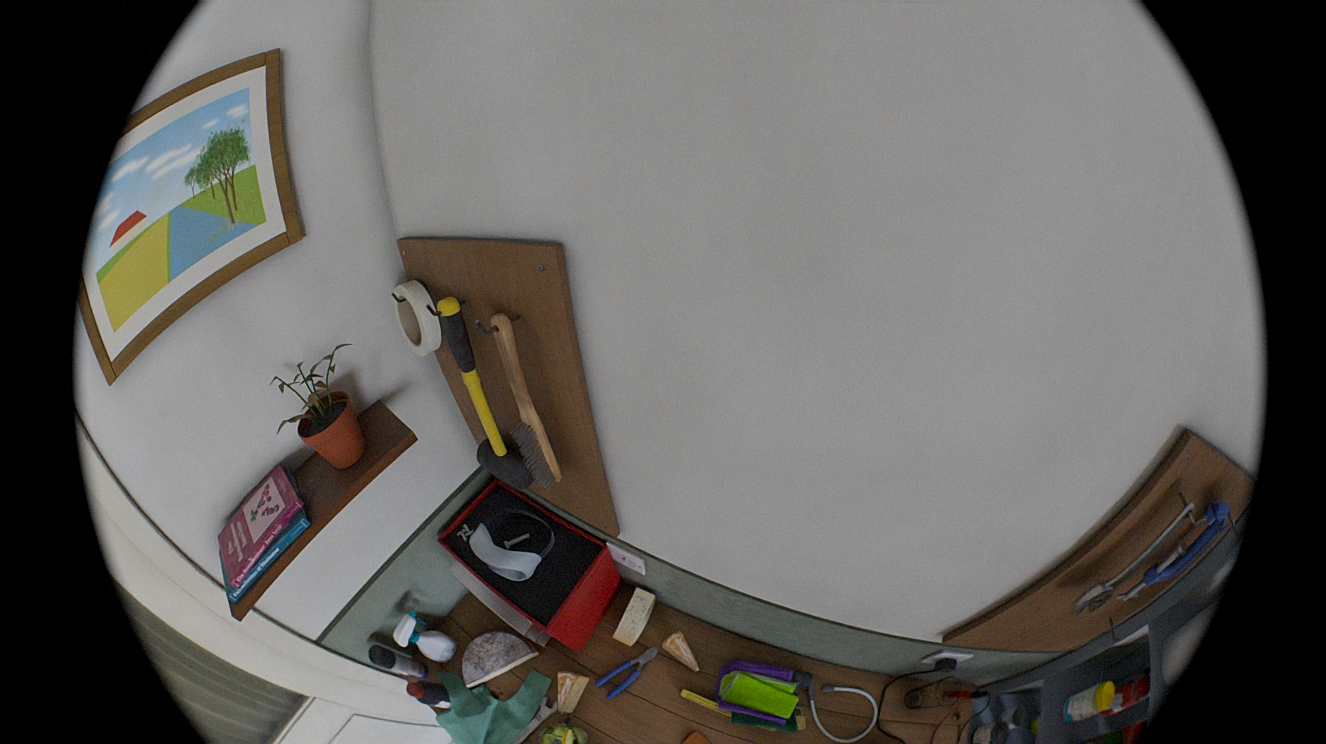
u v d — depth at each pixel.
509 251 0.299
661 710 0.537
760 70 0.148
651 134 0.200
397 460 0.524
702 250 0.233
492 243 0.304
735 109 0.169
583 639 0.649
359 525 0.446
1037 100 0.076
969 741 0.329
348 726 0.300
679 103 0.180
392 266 0.441
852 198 0.169
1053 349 0.138
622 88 0.187
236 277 0.201
